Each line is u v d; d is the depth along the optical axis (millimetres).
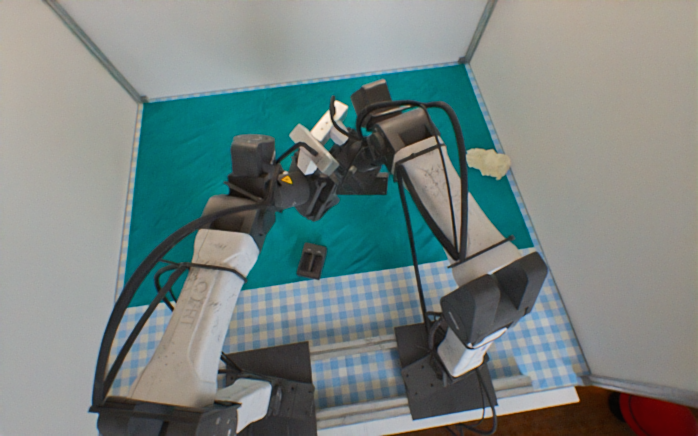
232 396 413
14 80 604
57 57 715
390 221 851
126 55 863
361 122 435
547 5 685
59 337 621
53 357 602
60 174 677
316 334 748
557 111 700
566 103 672
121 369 725
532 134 794
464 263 324
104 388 263
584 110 629
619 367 633
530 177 826
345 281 793
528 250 818
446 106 321
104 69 871
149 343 745
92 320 707
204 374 291
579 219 682
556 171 729
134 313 770
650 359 565
